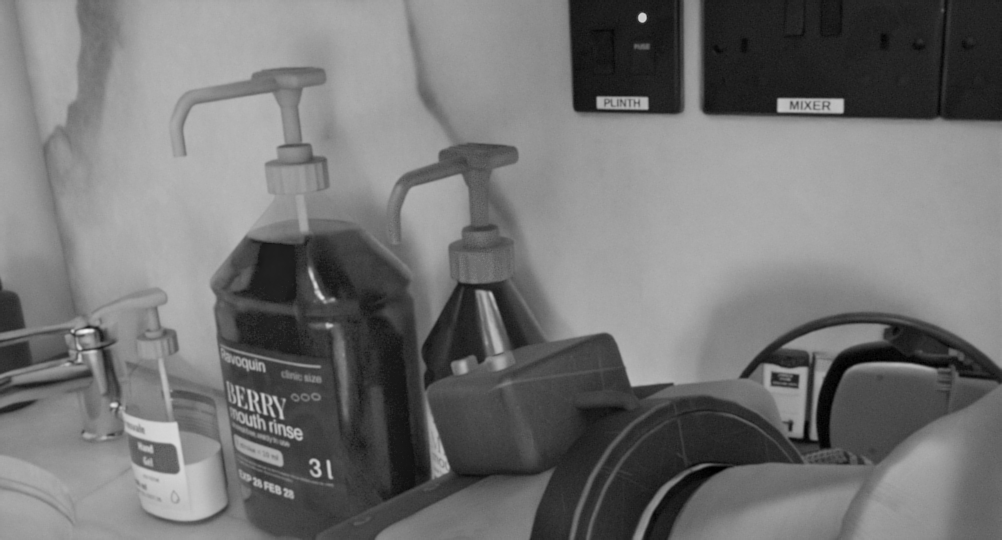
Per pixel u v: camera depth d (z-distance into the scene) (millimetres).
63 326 907
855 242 573
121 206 1069
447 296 794
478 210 627
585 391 189
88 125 1067
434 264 793
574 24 642
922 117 524
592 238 689
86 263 1151
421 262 802
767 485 149
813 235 588
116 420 944
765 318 622
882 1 521
